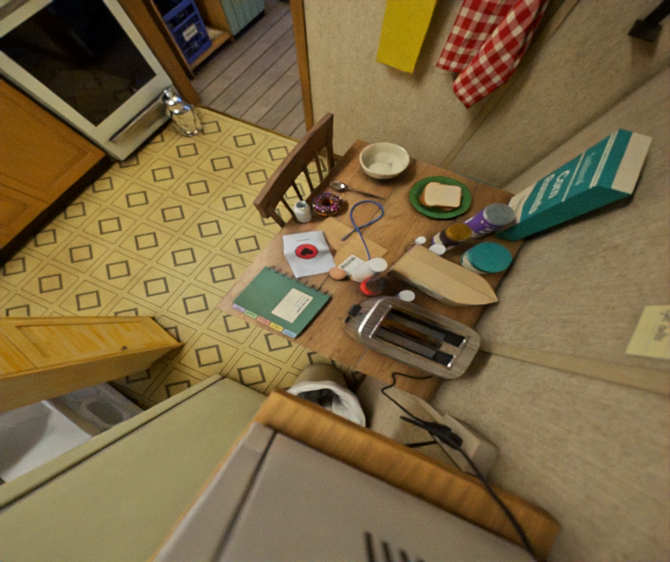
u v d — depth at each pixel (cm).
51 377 75.1
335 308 66.7
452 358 46.0
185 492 57.2
